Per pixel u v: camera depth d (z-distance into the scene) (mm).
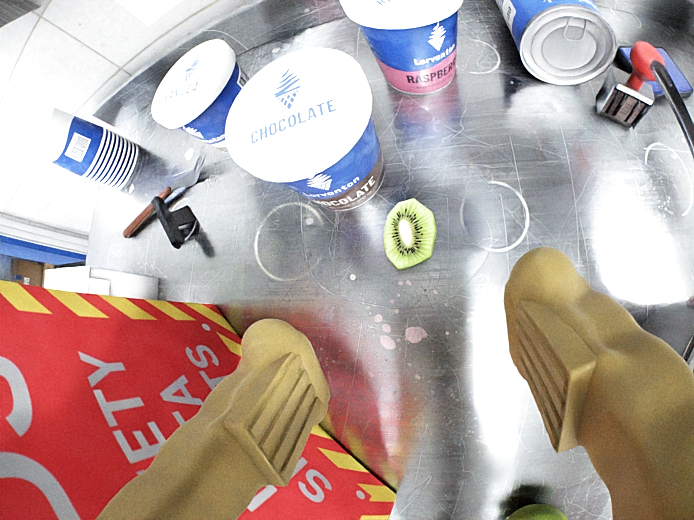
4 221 955
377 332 227
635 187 155
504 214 205
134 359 152
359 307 237
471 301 204
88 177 362
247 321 274
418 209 222
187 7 286
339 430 221
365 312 234
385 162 251
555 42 153
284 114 167
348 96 152
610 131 170
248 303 277
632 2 127
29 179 682
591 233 172
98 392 111
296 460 57
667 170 137
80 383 105
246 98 183
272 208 286
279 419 58
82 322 138
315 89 162
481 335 196
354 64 154
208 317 261
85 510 53
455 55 209
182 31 329
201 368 194
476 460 174
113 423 103
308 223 268
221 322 270
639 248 149
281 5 284
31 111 385
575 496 123
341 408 225
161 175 374
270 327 76
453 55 204
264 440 51
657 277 136
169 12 287
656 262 138
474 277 207
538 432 160
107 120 466
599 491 113
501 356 187
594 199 174
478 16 238
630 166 159
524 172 203
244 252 289
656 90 132
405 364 214
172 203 350
